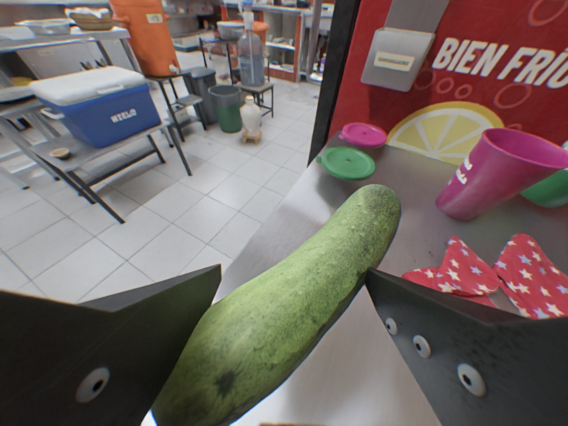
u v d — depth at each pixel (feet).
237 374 0.218
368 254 0.322
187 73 5.600
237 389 0.218
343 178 1.037
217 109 6.298
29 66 5.997
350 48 1.455
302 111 8.531
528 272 0.823
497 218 1.063
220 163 5.769
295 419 0.528
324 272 0.293
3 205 4.350
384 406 0.554
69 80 3.095
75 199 4.571
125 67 8.102
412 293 0.215
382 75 1.290
